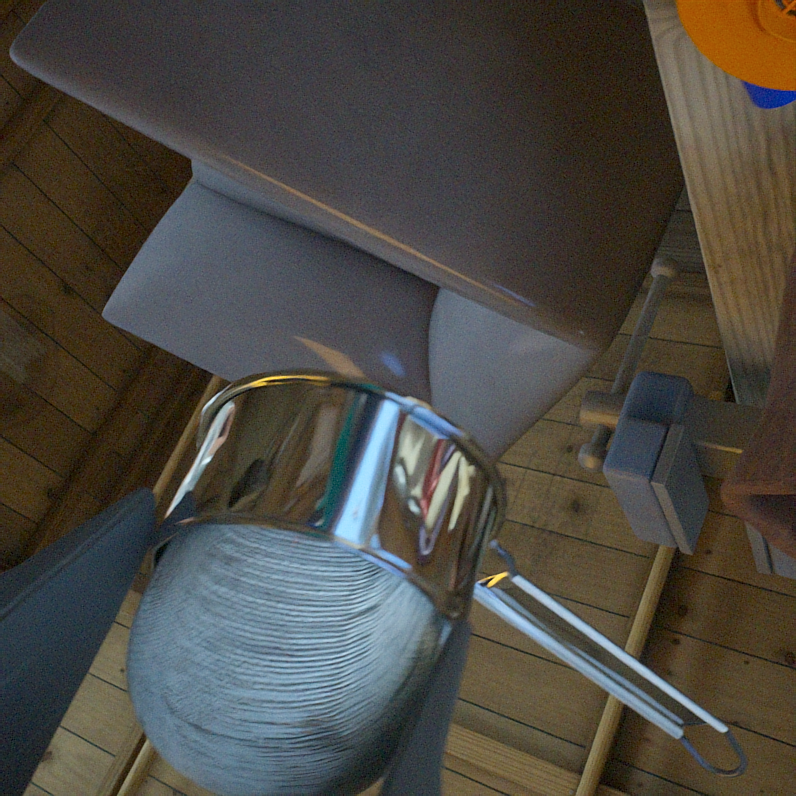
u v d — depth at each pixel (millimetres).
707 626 1619
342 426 169
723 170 440
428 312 1482
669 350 1952
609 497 1821
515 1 1054
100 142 2113
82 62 920
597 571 1748
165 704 150
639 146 1024
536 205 971
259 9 977
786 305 342
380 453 167
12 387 2026
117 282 2216
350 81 971
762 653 1561
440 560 166
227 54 952
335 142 945
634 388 565
